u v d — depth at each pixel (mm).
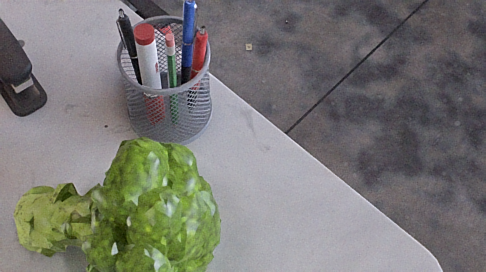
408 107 1674
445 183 1584
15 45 758
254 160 764
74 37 836
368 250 718
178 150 646
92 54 825
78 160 762
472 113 1668
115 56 824
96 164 760
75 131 778
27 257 711
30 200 682
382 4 1813
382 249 719
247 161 763
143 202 592
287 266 710
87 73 813
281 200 743
